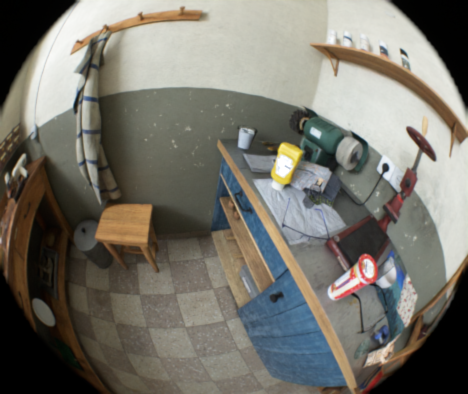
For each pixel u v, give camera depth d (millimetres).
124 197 801
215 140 796
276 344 358
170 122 656
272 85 681
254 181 533
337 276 284
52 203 461
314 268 303
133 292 727
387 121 383
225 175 816
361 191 599
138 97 518
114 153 627
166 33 350
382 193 478
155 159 743
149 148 694
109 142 581
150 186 828
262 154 724
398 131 336
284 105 776
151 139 671
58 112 287
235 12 341
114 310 543
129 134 607
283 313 358
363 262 196
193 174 881
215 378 313
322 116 771
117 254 719
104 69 333
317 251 344
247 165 613
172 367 330
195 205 1032
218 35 435
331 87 643
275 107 771
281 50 545
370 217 468
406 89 175
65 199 592
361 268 185
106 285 667
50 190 442
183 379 246
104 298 575
